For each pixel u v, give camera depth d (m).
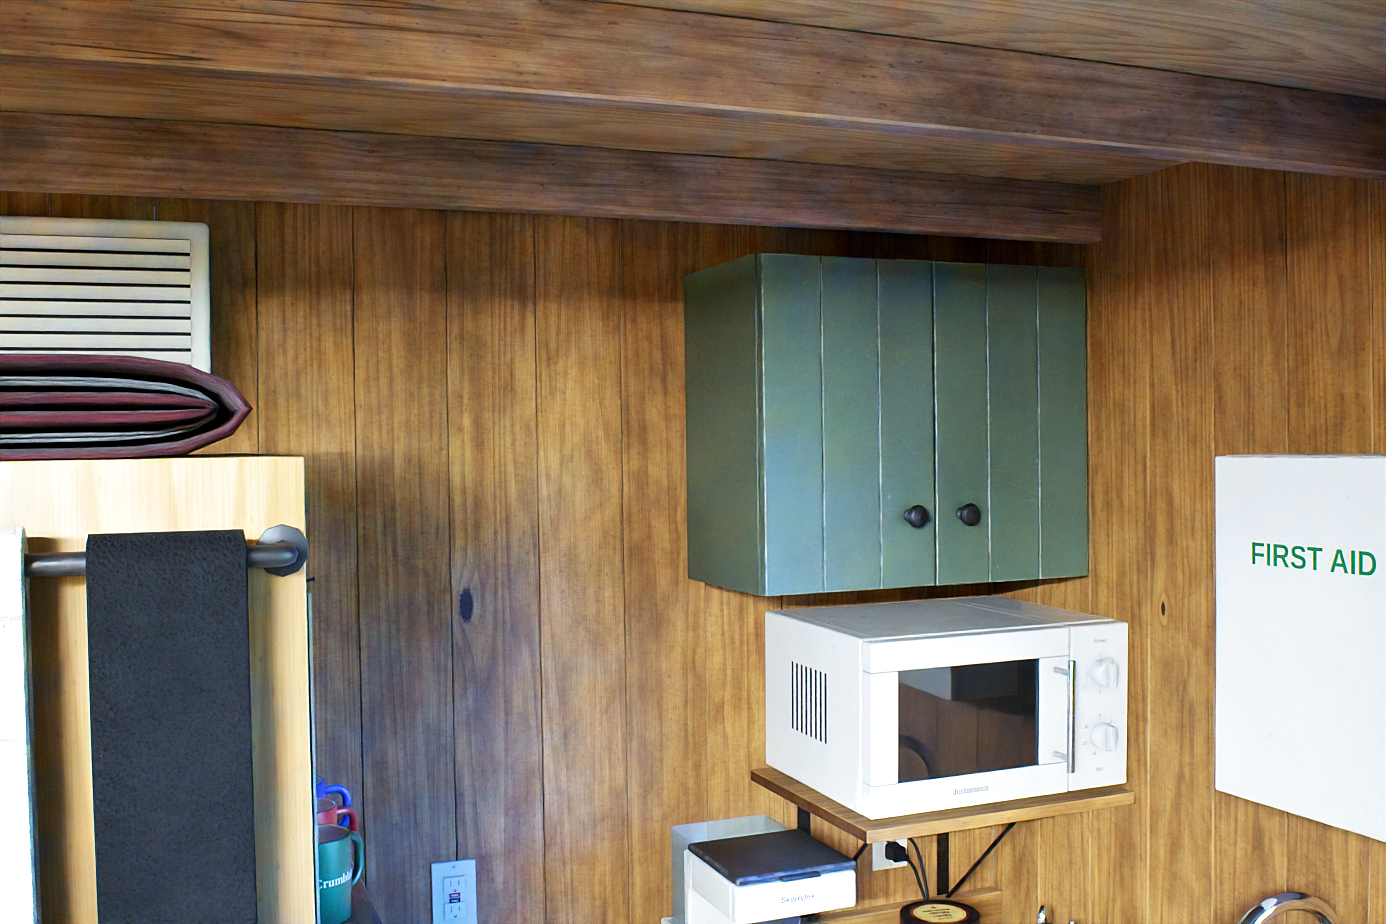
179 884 0.771
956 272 2.051
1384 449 1.641
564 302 2.134
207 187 1.631
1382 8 1.236
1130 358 2.080
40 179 1.560
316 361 1.993
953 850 2.415
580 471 2.146
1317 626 1.568
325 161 1.684
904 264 2.017
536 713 2.123
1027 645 1.990
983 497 2.073
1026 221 2.079
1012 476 2.093
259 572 0.846
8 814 0.730
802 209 1.934
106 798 0.755
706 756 2.237
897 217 1.993
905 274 2.018
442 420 2.064
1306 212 1.748
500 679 2.101
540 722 2.126
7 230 1.680
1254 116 1.501
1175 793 1.999
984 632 1.980
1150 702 2.049
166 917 0.768
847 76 1.305
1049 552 2.120
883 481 2.007
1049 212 2.095
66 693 0.804
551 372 2.127
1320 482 1.561
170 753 0.768
